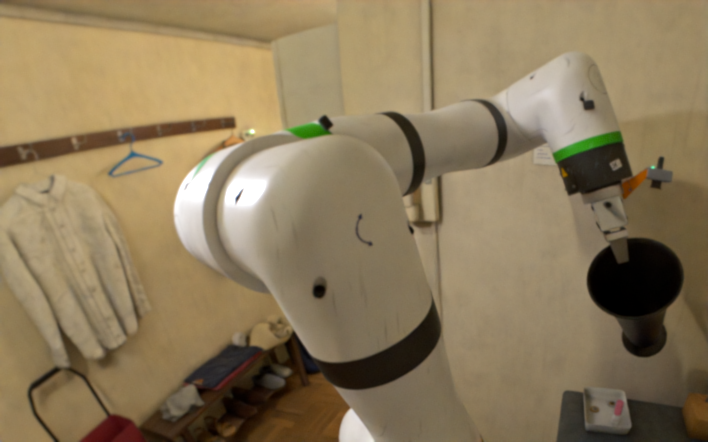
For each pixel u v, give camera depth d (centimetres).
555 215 78.4
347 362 23.7
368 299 20.9
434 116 39.0
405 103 67.6
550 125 42.5
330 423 220.8
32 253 80.2
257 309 224.9
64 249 91.4
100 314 112.4
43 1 54.6
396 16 55.3
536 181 74.4
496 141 45.4
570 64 36.6
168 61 110.5
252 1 103.4
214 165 19.4
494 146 45.9
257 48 154.7
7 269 73.4
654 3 46.4
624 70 56.1
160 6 84.0
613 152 42.4
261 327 200.6
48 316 90.3
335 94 72.1
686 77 54.0
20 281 77.9
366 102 68.3
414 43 58.8
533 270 87.9
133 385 143.3
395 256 20.9
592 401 95.7
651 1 46.3
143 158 119.2
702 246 74.7
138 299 134.7
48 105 73.1
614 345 95.8
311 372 261.3
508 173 74.5
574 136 41.5
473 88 63.8
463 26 55.6
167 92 117.1
